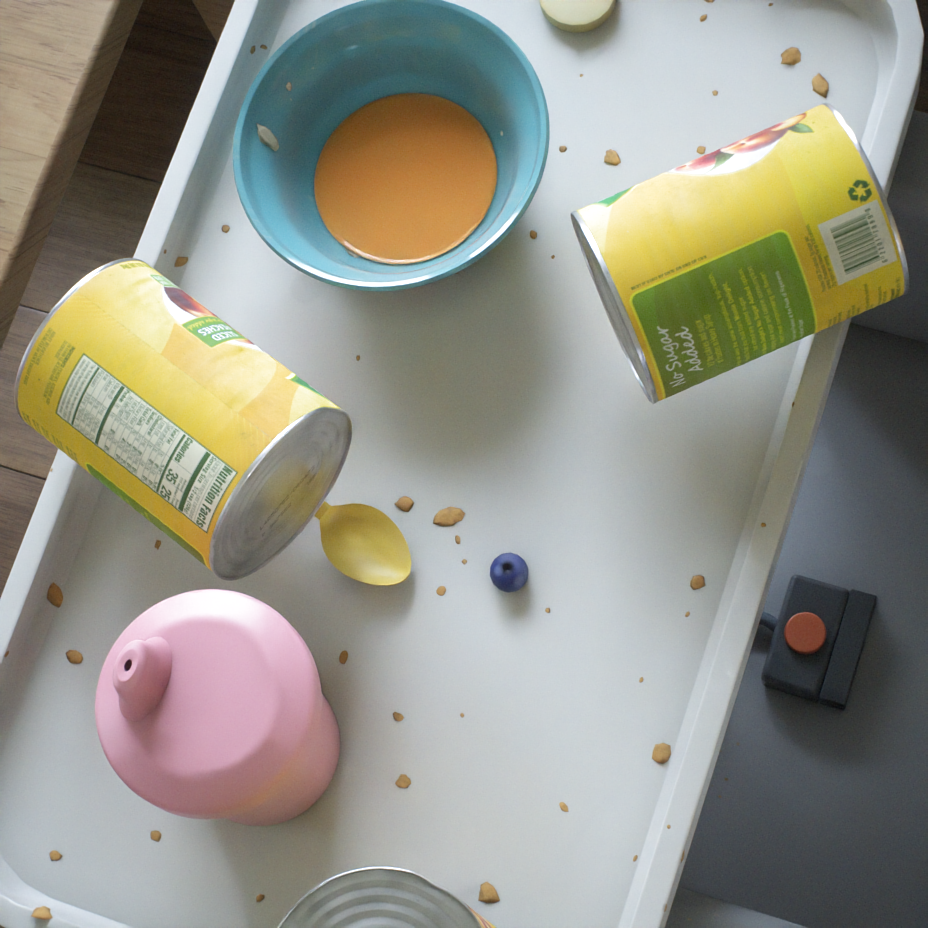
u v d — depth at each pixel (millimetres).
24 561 885
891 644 1032
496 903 835
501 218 874
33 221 970
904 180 908
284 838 855
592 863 834
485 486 884
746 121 912
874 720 1023
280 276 924
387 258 905
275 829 856
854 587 1043
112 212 1807
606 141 919
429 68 917
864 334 1078
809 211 798
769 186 801
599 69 929
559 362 894
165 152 1816
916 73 888
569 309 900
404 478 890
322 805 856
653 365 809
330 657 873
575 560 869
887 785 1014
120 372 821
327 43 906
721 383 881
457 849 843
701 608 856
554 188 916
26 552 886
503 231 860
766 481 865
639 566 864
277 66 900
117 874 860
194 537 818
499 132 910
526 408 890
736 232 799
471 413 893
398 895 721
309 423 819
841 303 815
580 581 866
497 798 847
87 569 899
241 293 924
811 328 823
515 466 884
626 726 847
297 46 901
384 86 925
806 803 1017
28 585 882
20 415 856
